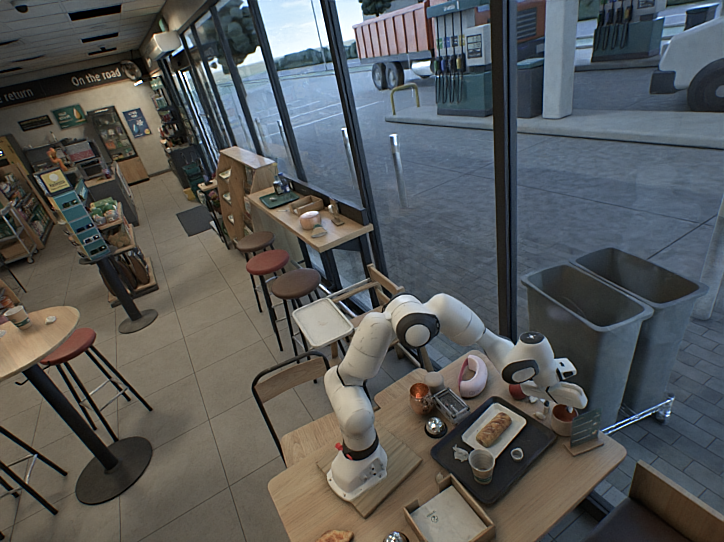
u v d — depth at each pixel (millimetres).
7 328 2213
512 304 1717
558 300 2113
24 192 7802
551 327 1890
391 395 2055
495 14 1186
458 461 1372
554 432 1395
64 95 9383
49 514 2402
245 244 3392
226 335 3638
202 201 5114
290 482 1439
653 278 1890
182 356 3501
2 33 4574
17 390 3574
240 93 3897
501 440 1404
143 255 5279
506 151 1372
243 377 3099
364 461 1323
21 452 2898
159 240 6266
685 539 1298
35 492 2313
